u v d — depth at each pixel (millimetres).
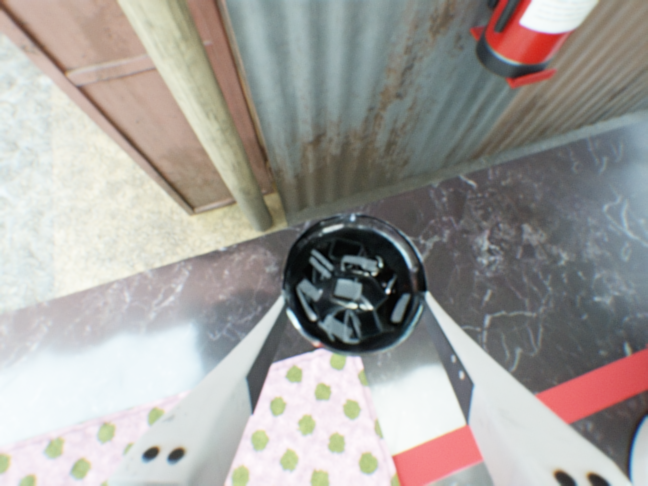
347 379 283
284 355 294
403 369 290
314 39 542
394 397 282
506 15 490
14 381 285
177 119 738
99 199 1182
